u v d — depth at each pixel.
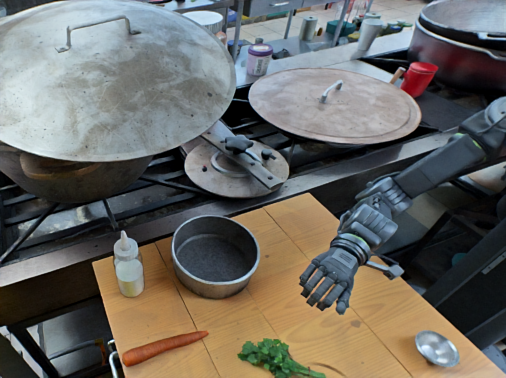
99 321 1.490
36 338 1.575
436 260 1.561
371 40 1.627
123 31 0.597
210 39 0.659
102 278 0.743
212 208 0.945
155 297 0.701
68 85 0.514
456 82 1.266
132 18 0.637
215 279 0.718
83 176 0.800
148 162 0.964
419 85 1.256
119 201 1.293
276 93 1.248
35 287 0.849
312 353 0.601
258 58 1.467
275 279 0.714
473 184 1.892
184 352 0.616
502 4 1.415
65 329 1.474
